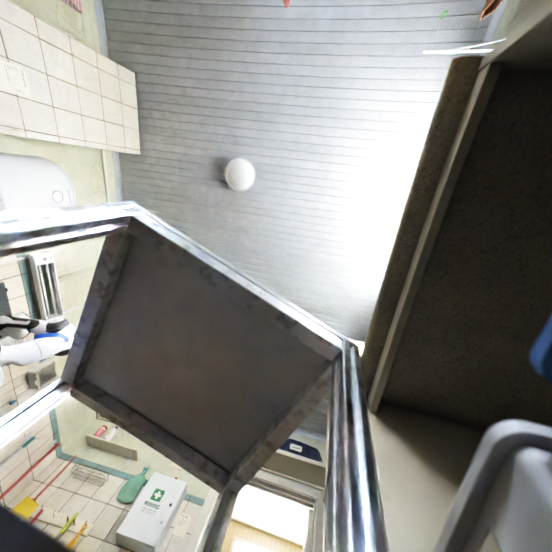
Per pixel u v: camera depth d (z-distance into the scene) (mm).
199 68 2337
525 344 669
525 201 581
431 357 731
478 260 633
